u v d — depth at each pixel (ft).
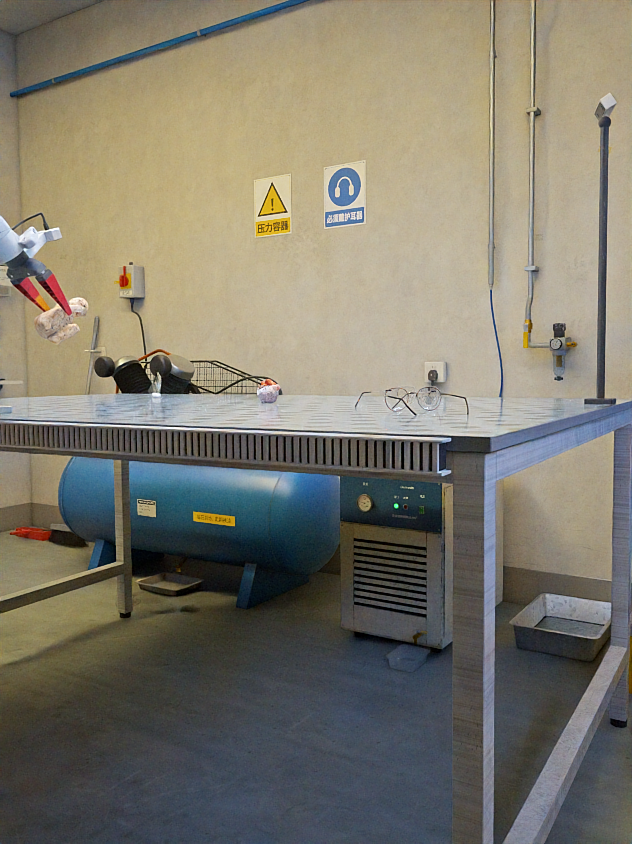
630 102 8.951
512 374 9.919
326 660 8.163
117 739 6.448
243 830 5.153
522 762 6.010
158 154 13.031
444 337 10.400
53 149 14.472
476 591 3.065
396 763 6.012
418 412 4.708
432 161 10.337
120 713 6.939
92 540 11.989
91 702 7.176
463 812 3.154
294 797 5.546
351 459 3.174
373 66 10.728
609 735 6.438
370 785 5.697
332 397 7.476
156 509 10.618
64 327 6.297
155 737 6.477
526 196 9.678
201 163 12.529
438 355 10.464
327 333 11.413
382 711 6.931
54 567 12.175
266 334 12.027
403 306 10.706
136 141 13.291
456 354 10.321
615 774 5.820
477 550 3.052
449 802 5.464
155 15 12.873
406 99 10.487
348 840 5.033
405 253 10.639
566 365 9.538
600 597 9.474
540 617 9.314
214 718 6.822
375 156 10.798
